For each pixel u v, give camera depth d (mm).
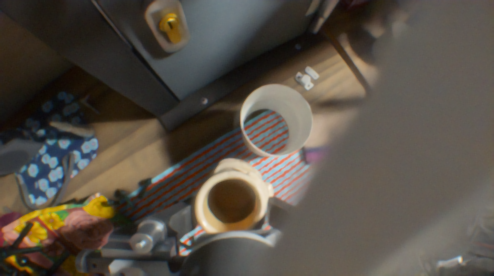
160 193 244
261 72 321
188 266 62
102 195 209
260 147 303
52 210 129
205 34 174
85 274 113
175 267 81
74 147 205
